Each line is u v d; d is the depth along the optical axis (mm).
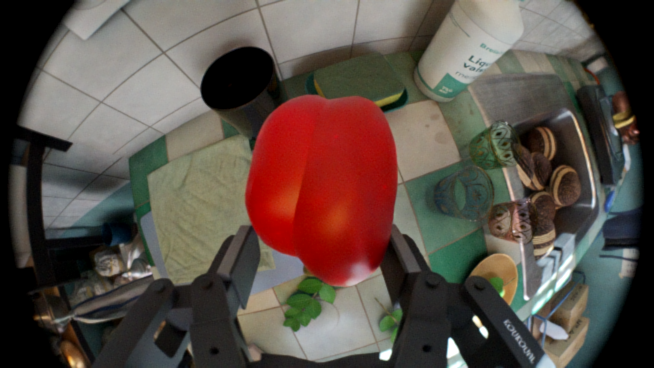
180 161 270
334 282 87
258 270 263
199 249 261
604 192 275
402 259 82
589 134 286
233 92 232
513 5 90
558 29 180
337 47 246
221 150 269
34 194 83
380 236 82
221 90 209
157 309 51
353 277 84
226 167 268
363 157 79
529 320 653
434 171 276
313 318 262
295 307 256
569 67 303
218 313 55
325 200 79
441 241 270
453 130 280
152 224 267
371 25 214
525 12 164
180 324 61
